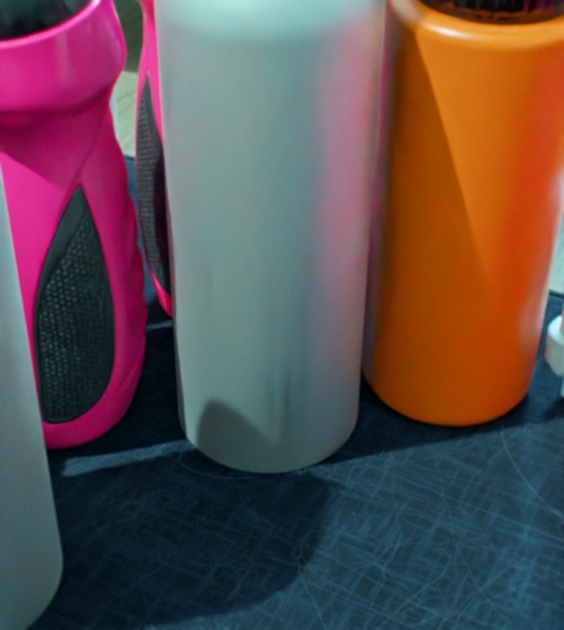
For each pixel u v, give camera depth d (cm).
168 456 53.4
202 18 40.2
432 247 48.6
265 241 44.9
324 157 43.2
